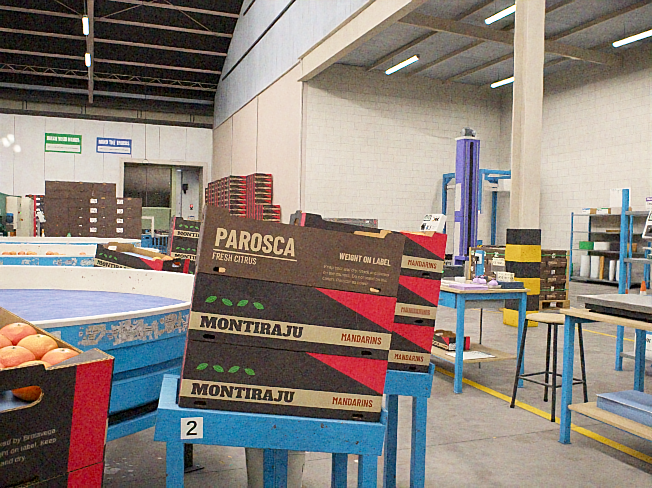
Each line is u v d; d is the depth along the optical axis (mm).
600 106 14379
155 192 34053
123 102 27062
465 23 12244
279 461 1957
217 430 1432
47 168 25784
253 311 1456
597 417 3121
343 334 1506
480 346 4955
